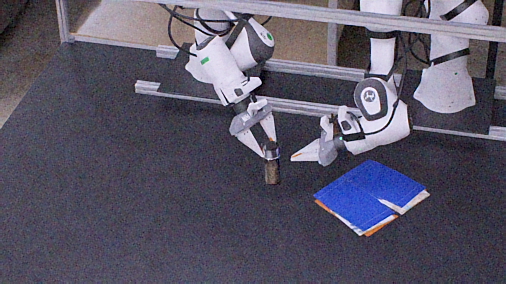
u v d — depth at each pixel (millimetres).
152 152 3373
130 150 3383
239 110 3069
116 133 3452
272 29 5156
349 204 3156
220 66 3037
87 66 3753
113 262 2994
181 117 3514
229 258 3000
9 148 3399
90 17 5264
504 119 3481
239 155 3356
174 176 3281
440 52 3353
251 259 2995
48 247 3045
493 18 4964
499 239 3044
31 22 5690
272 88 3634
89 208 3172
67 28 3857
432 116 3436
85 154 3370
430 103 3459
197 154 3362
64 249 3037
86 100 3595
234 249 3028
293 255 3005
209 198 3199
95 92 3630
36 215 3151
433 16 3334
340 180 3241
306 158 3057
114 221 3126
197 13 3486
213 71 3043
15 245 3053
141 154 3366
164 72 3717
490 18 5657
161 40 5094
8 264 2994
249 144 3064
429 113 3449
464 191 3207
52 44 5521
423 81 3463
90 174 3294
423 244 3033
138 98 3600
